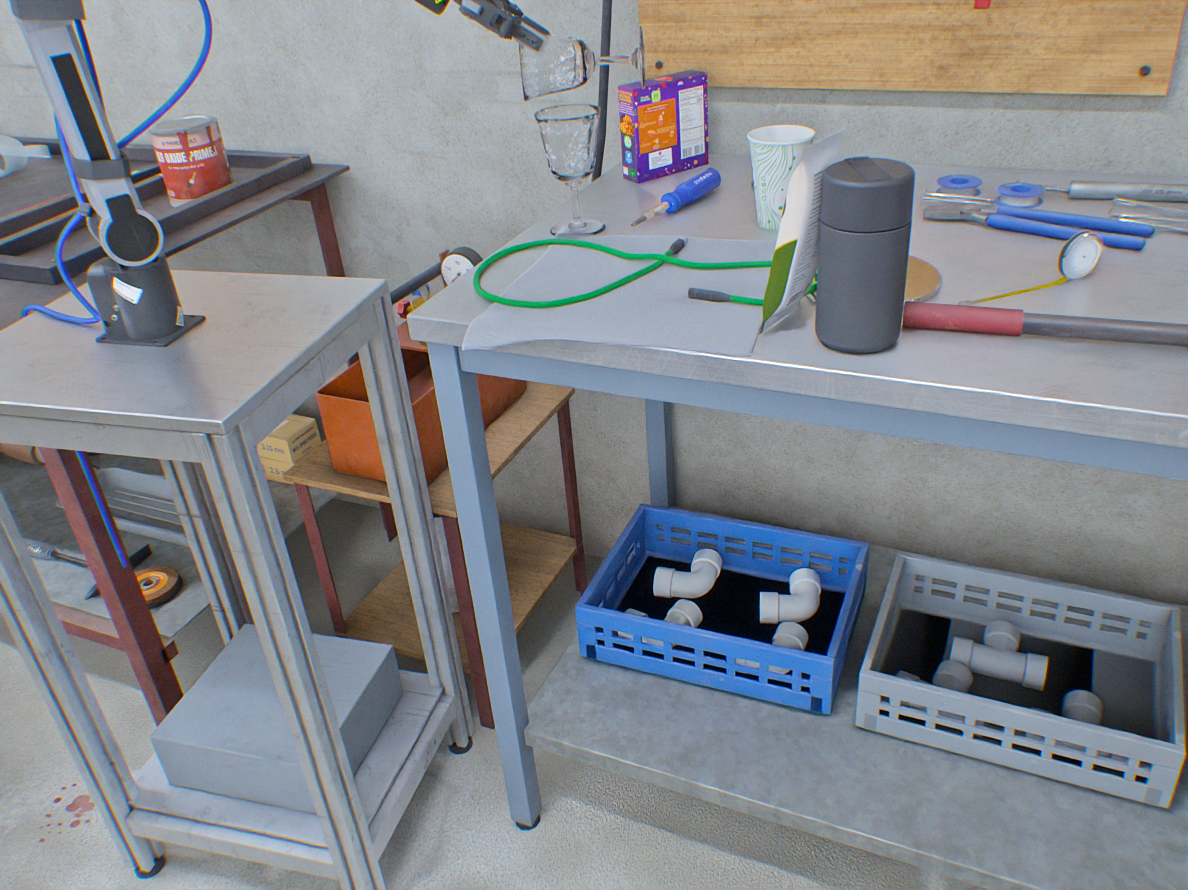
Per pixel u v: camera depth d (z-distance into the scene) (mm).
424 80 1688
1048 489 1592
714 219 1278
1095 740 1223
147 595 1725
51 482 2105
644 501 1955
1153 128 1284
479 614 1310
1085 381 858
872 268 878
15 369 1105
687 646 1434
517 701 1394
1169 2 1193
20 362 1120
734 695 1457
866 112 1419
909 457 1666
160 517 1954
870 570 1675
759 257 1153
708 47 1443
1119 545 1590
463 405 1136
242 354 1096
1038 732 1253
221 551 1592
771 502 1829
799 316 1011
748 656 1398
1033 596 1468
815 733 1386
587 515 2037
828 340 933
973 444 906
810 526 1820
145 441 1013
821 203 889
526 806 1490
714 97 1498
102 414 1007
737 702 1445
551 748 1423
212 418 974
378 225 1884
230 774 1397
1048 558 1653
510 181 1717
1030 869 1188
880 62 1358
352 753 1433
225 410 986
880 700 1413
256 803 1417
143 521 1946
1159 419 808
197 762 1404
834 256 888
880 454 1685
